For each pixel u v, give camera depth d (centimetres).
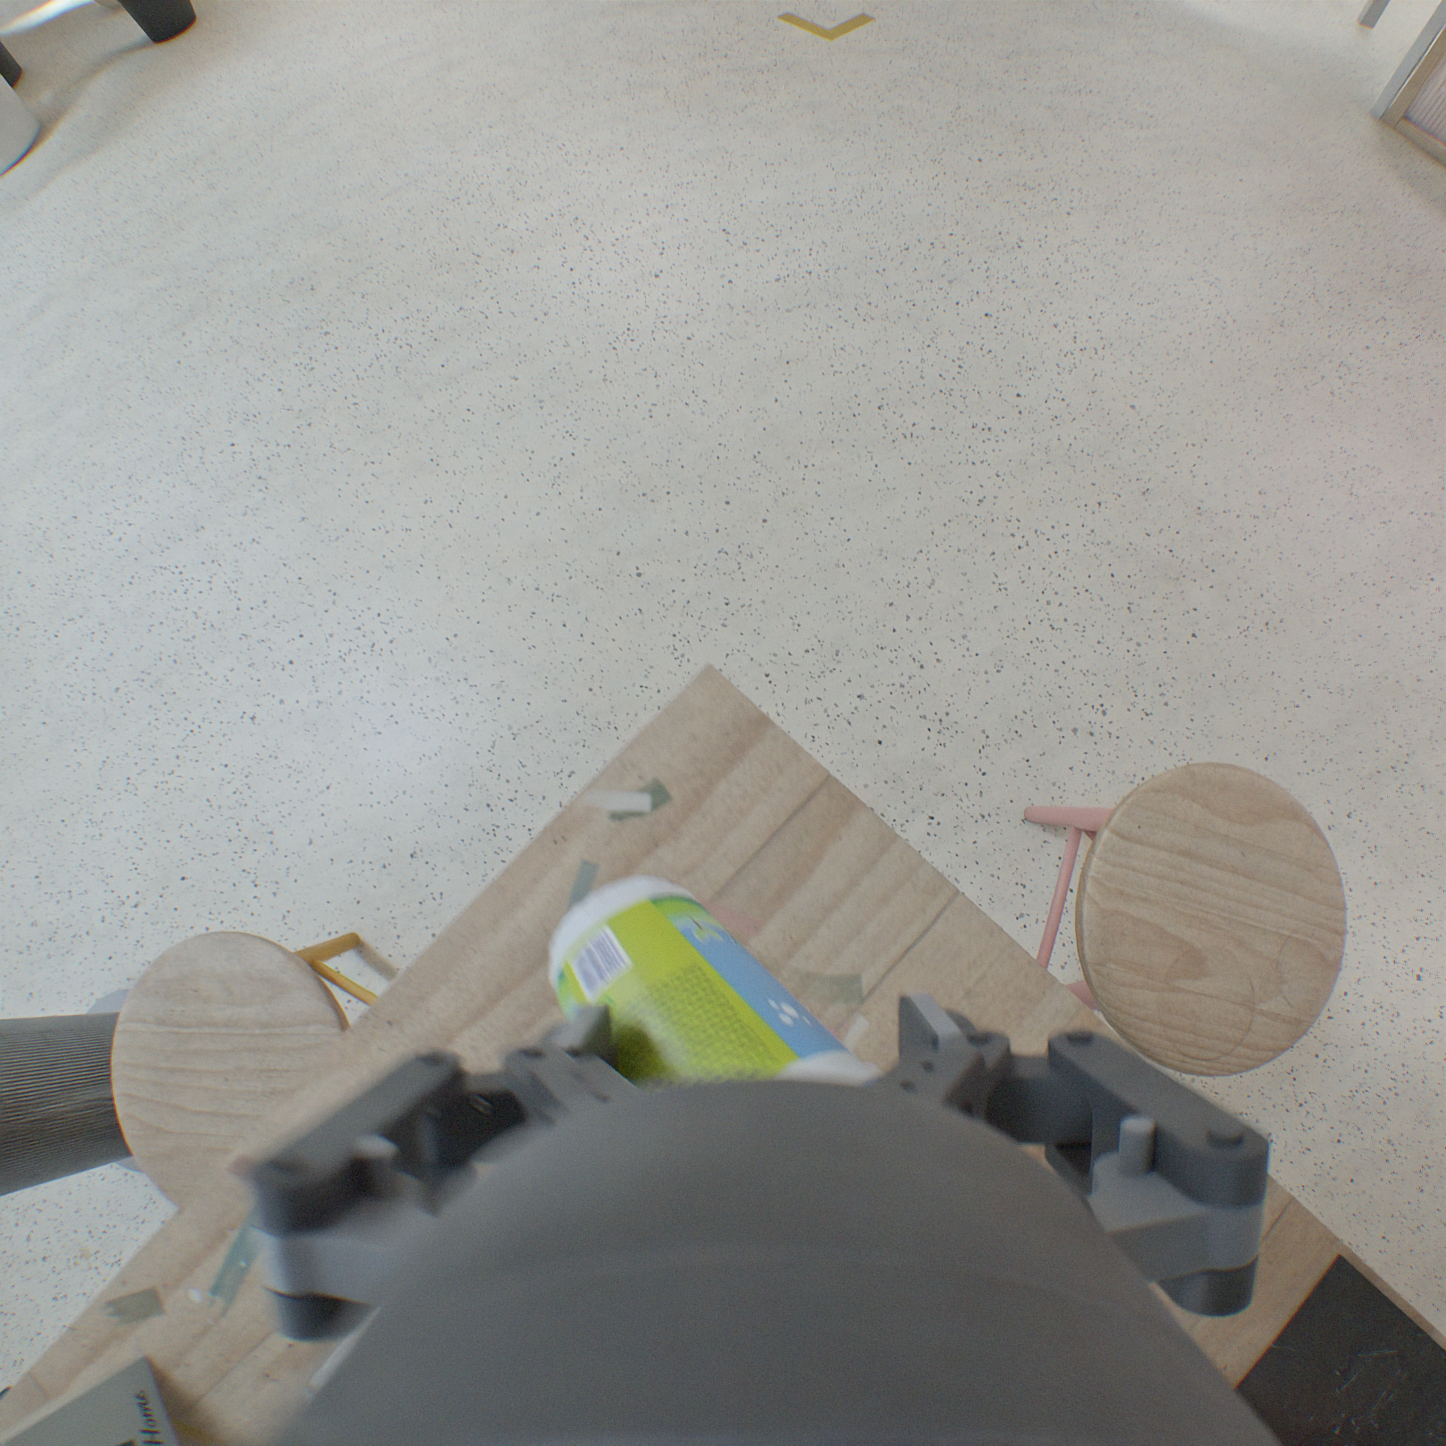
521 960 38.6
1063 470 131.6
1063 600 124.9
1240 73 170.7
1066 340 139.8
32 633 128.2
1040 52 169.5
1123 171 155.0
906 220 149.0
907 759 118.4
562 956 21.0
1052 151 156.6
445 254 149.5
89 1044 88.0
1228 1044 63.7
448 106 165.9
